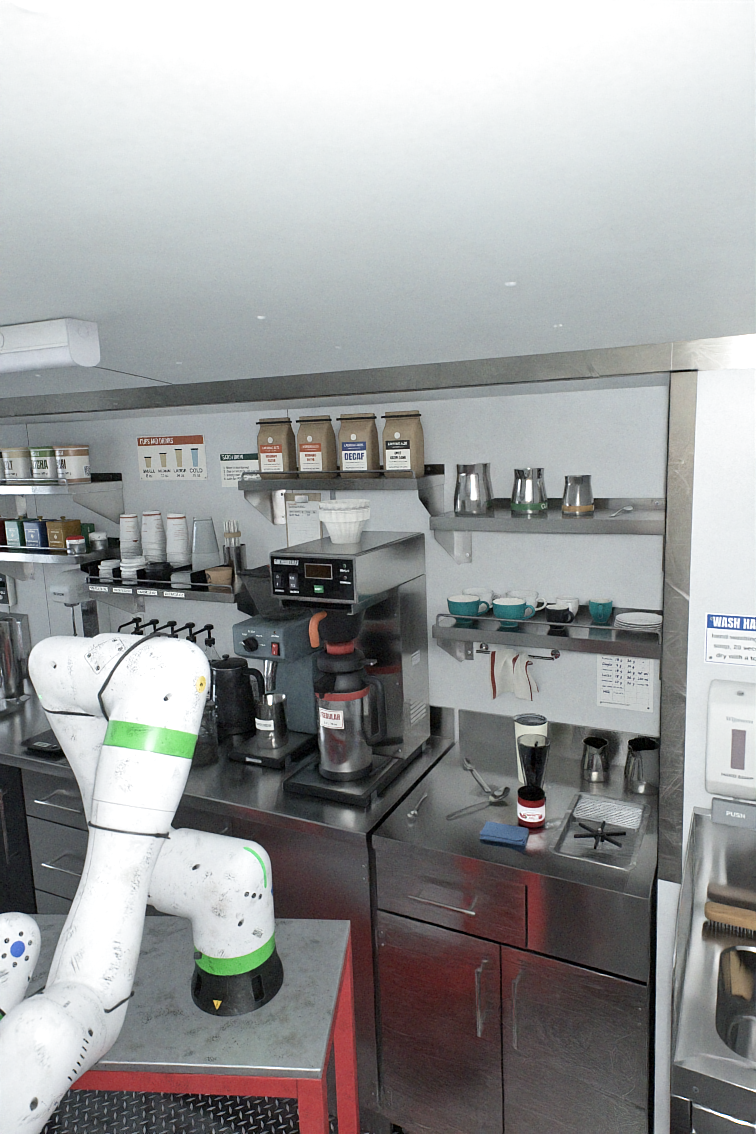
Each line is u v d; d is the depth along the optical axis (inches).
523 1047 67.68
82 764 46.37
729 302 43.90
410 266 35.46
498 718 88.96
